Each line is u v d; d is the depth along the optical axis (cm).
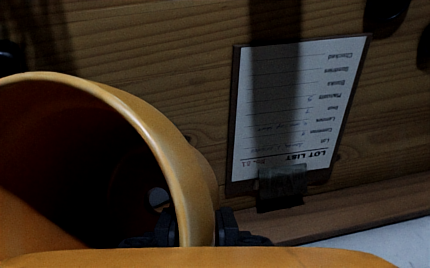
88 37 38.9
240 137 51.0
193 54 42.6
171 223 15.1
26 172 23.2
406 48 48.8
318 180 60.3
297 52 44.9
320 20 43.6
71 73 40.8
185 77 44.1
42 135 22.2
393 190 62.6
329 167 59.0
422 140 60.5
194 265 8.0
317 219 58.9
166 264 8.2
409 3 44.0
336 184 62.5
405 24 46.6
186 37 41.2
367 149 58.9
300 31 43.9
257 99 47.8
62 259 9.0
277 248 10.2
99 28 38.6
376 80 50.9
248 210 60.6
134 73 42.4
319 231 57.3
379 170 62.7
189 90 45.3
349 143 57.2
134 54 41.0
